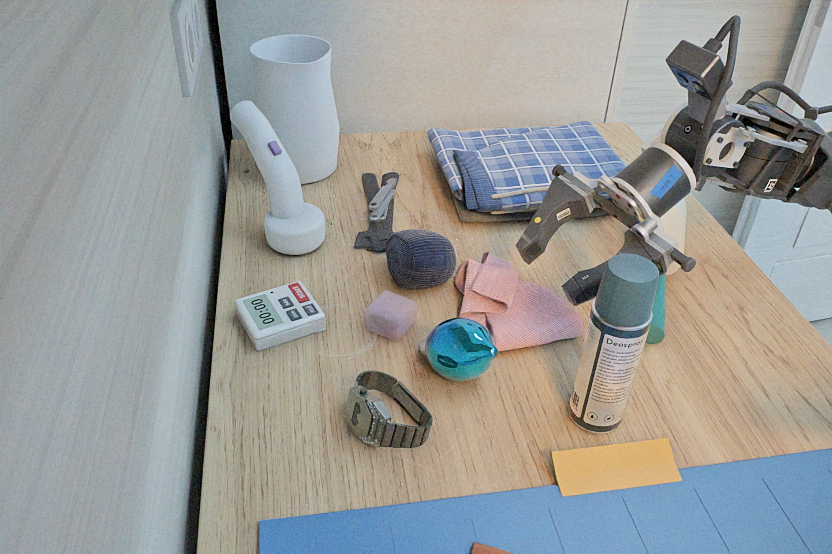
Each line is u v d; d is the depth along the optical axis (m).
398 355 0.679
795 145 0.636
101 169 0.396
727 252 0.834
